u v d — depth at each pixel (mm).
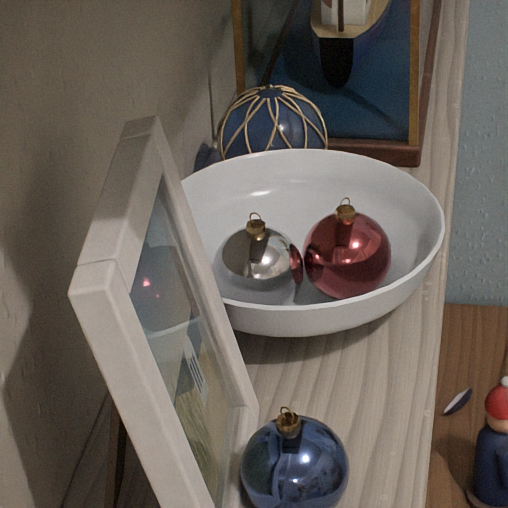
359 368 660
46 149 536
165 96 735
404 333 684
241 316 625
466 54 1193
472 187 1275
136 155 508
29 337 528
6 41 481
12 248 502
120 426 533
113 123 633
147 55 689
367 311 633
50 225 547
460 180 1272
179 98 769
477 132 1239
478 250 1316
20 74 499
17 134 500
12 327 507
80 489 585
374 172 737
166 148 539
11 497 513
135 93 671
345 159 744
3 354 498
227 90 913
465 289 1346
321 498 541
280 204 749
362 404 635
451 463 1131
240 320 628
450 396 1210
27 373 527
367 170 739
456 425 1174
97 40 597
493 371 1241
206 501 500
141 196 489
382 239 675
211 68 854
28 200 518
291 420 542
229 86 919
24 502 529
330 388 646
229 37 908
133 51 661
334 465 544
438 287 720
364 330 687
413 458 601
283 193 751
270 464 538
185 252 556
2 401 499
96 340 443
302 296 706
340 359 666
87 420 616
